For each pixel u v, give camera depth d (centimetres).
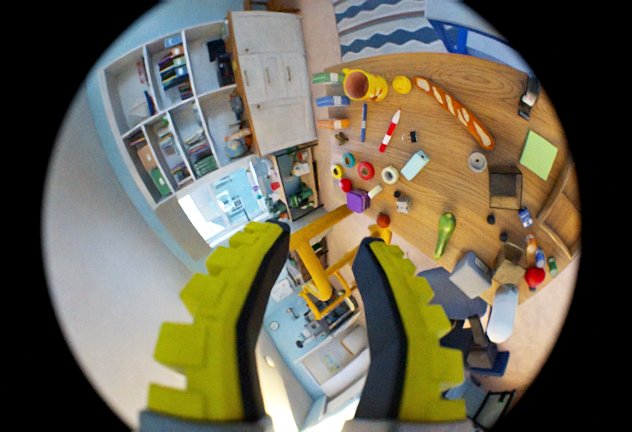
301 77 112.5
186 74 63.4
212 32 50.5
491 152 15.9
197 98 84.7
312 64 104.4
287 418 106.2
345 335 456.4
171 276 133.1
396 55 19.5
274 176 185.7
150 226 126.9
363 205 57.9
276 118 128.4
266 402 113.1
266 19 52.8
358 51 66.1
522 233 13.7
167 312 93.1
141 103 54.2
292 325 391.6
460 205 28.8
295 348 339.5
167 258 142.1
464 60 8.6
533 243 9.7
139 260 87.3
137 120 64.7
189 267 189.9
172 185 113.2
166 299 102.6
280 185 183.1
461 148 22.2
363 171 54.1
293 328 384.5
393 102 30.0
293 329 382.2
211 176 154.8
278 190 199.7
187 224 159.0
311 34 75.8
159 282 105.1
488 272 23.6
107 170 57.9
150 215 122.4
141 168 85.9
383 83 26.5
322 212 242.8
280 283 356.1
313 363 393.8
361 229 193.4
